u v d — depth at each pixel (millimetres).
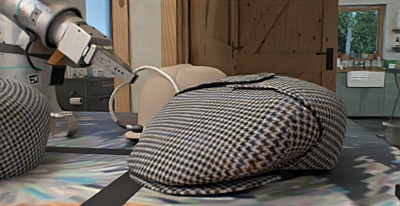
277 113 323
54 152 492
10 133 360
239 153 308
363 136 606
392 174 384
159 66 1334
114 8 1329
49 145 538
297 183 354
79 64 676
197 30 1422
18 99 378
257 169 309
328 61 3080
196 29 1423
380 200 307
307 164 361
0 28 846
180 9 1320
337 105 372
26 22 667
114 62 654
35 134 391
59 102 3680
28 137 381
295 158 357
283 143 312
